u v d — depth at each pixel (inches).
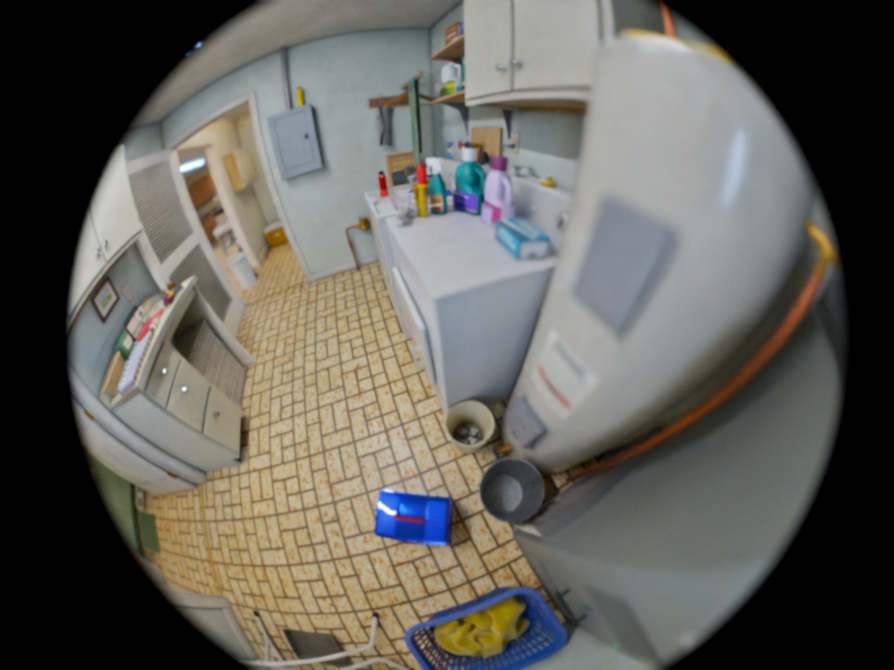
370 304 77.69
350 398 53.85
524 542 26.94
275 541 28.65
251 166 82.85
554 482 40.33
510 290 26.52
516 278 25.49
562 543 16.35
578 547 13.45
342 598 23.34
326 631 16.44
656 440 16.60
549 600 23.84
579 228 14.47
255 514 31.55
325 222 75.51
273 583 21.32
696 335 9.59
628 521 12.10
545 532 20.83
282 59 23.13
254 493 34.89
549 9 6.41
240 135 70.30
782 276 4.18
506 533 34.28
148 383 16.48
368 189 74.38
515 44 13.54
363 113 53.07
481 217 35.75
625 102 6.32
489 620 19.72
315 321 72.70
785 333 4.58
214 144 48.09
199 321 41.11
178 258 36.80
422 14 23.79
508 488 40.17
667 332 10.84
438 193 35.22
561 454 28.94
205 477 32.89
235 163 66.61
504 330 31.94
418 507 32.52
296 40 19.10
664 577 4.15
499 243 30.33
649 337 11.93
